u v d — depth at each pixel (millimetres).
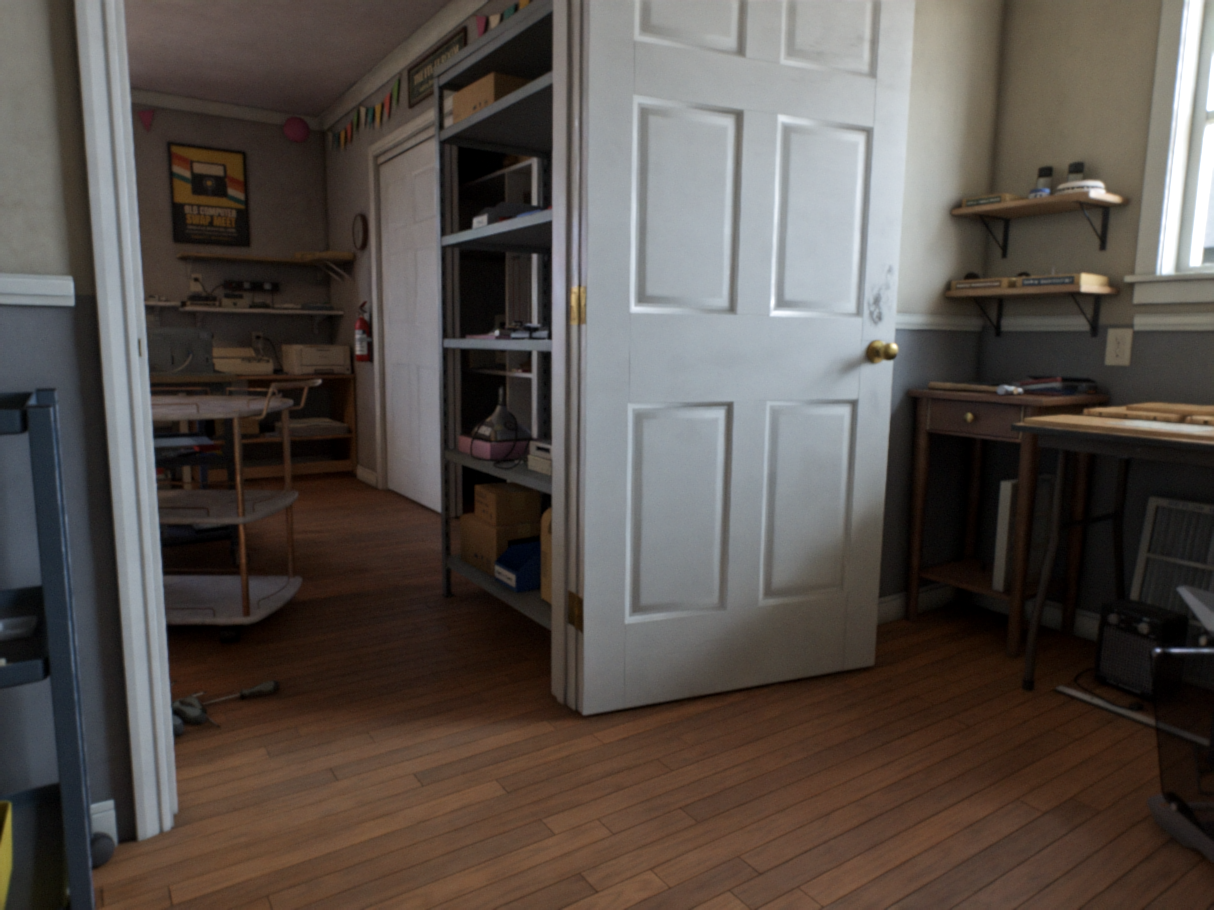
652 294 1933
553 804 1649
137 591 1466
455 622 2694
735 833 1559
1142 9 2373
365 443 5249
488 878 1421
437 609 2821
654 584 2042
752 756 1849
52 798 1403
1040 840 1549
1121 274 2468
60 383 1372
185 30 3935
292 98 5043
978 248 2798
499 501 2703
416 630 2617
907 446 2710
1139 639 2169
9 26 1277
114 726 1482
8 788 1401
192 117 5108
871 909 1355
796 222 2055
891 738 1941
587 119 1819
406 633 2589
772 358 2080
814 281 2099
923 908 1359
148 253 5066
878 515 2280
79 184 1353
